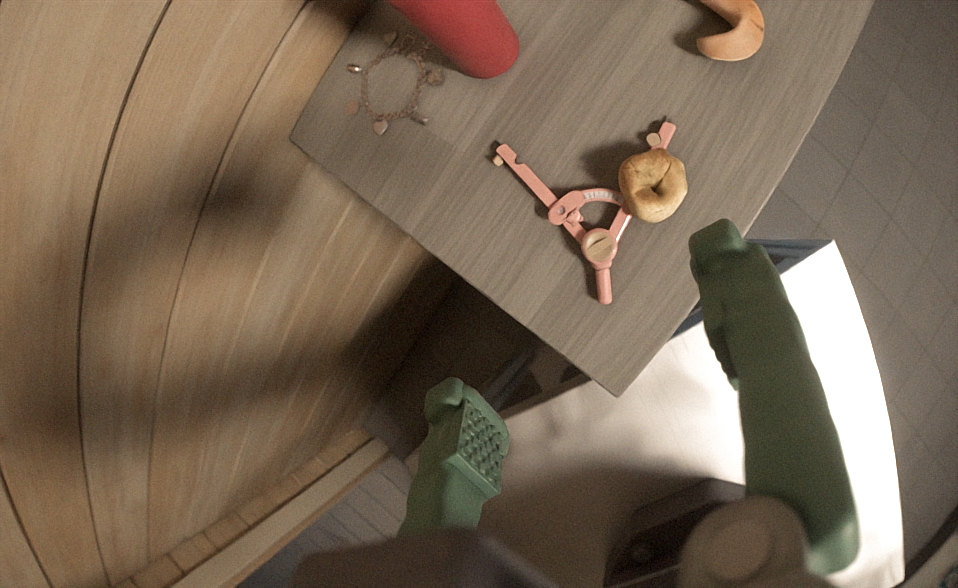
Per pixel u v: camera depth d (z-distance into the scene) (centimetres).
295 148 38.4
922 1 64.4
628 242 28.9
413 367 131.0
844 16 20.7
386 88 32.8
